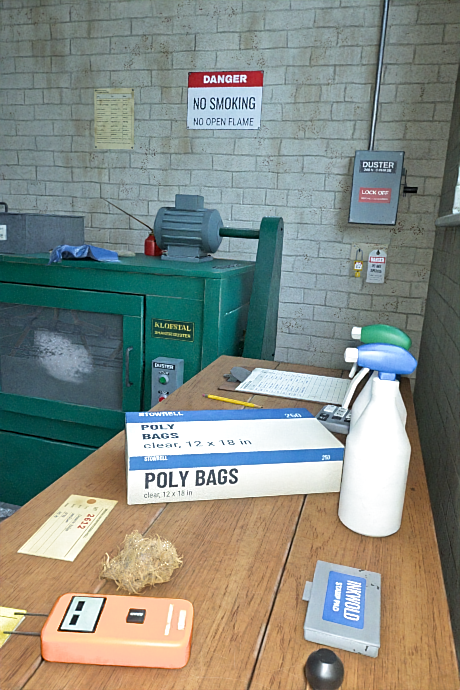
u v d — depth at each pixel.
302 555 0.647
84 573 0.592
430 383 1.842
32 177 2.774
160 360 1.910
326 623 0.516
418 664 0.492
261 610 0.551
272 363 1.541
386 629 0.534
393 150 2.273
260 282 2.109
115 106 2.571
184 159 2.532
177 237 2.216
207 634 0.515
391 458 0.664
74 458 2.143
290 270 2.499
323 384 1.344
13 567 0.596
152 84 2.502
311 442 0.799
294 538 0.682
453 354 1.407
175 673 0.468
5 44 2.666
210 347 1.894
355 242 2.377
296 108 2.347
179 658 0.467
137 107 2.544
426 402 1.895
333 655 0.413
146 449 0.743
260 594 0.574
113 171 2.644
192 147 2.510
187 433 0.807
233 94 2.407
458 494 1.121
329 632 0.504
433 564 0.643
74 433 2.145
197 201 2.208
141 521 0.700
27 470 2.223
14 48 2.657
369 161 2.206
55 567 0.600
